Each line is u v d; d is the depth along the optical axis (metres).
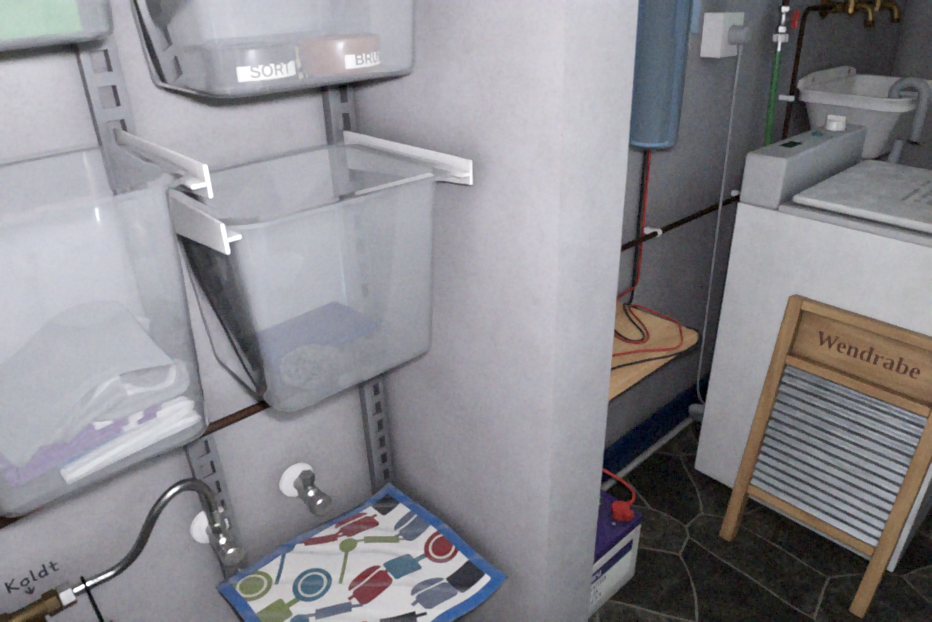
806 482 1.249
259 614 0.801
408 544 0.913
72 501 0.708
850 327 1.153
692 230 1.481
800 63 1.596
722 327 1.375
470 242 0.697
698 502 1.501
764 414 1.278
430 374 0.849
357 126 0.786
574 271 0.632
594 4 0.530
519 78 0.569
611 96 0.584
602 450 0.793
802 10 1.515
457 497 0.905
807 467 1.248
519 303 0.670
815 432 1.224
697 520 1.450
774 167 1.179
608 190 0.627
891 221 1.076
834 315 1.150
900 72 2.084
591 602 1.212
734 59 1.368
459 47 0.612
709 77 1.323
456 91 0.635
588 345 0.693
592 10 0.530
